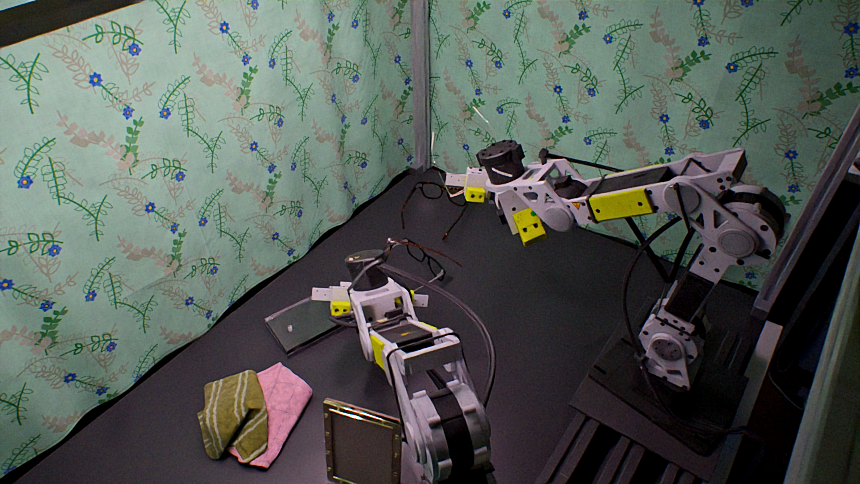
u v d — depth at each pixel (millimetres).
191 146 1006
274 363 1122
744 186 755
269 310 1223
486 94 1374
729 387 1011
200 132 1008
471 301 1231
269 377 1072
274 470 962
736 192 749
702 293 805
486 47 1303
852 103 953
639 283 1261
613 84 1164
